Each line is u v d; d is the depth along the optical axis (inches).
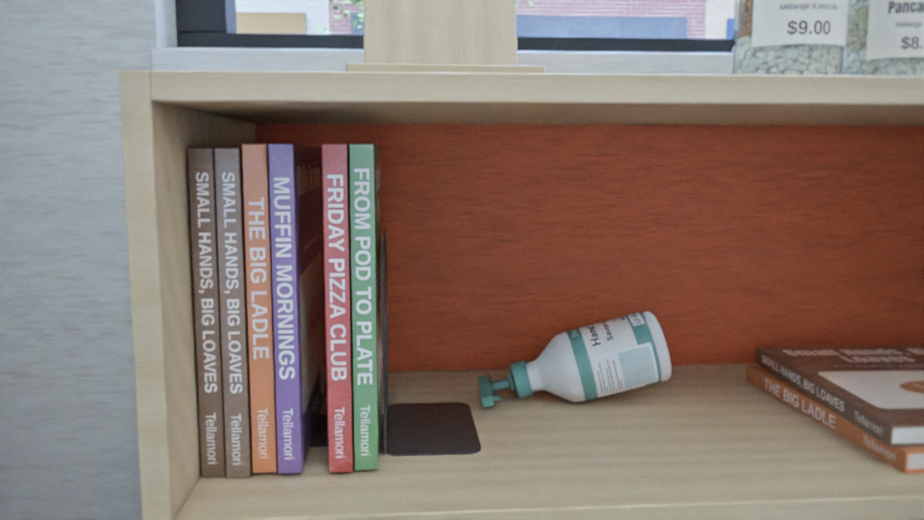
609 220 32.65
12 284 31.65
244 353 21.38
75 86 30.87
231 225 20.92
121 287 31.99
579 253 32.73
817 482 21.60
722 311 33.52
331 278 21.30
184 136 20.74
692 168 32.63
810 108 20.85
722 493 20.90
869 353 30.38
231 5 34.68
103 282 31.91
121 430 32.73
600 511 20.12
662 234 32.89
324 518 19.59
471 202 32.12
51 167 31.19
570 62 31.02
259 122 29.76
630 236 32.80
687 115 24.53
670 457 23.39
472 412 27.48
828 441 24.69
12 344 31.95
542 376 28.04
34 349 32.04
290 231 21.06
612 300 33.09
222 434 21.74
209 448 21.77
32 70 30.67
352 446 22.06
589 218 32.57
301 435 21.95
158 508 19.16
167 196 19.17
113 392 32.51
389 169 31.70
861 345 34.19
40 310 31.86
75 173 31.28
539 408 27.91
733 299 33.49
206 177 20.83
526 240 32.49
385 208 31.89
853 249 33.60
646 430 25.68
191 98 18.00
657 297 33.22
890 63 25.87
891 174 33.31
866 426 23.57
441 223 32.14
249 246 21.15
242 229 21.05
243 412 21.59
